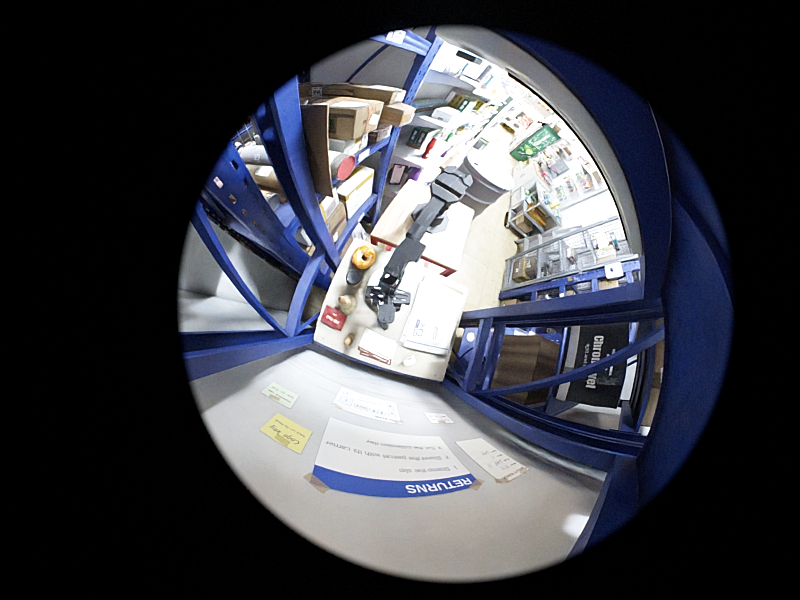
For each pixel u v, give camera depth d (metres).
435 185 0.357
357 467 0.118
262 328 0.306
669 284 0.074
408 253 0.381
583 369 0.265
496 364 0.688
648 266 0.095
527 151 3.068
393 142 0.492
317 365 0.433
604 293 0.252
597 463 0.088
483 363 1.144
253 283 0.356
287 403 0.144
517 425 0.316
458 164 2.167
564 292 1.242
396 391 0.599
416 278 0.737
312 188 0.161
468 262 1.954
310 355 0.472
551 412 0.422
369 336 0.600
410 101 0.243
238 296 0.229
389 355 0.632
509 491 0.126
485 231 2.177
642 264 0.113
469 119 0.600
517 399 0.552
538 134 2.254
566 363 0.437
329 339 0.511
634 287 0.176
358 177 0.580
